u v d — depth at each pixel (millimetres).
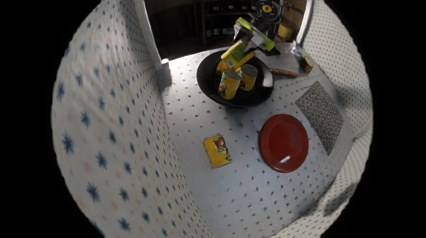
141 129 232
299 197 392
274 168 449
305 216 299
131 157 152
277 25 499
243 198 420
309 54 808
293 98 605
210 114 568
